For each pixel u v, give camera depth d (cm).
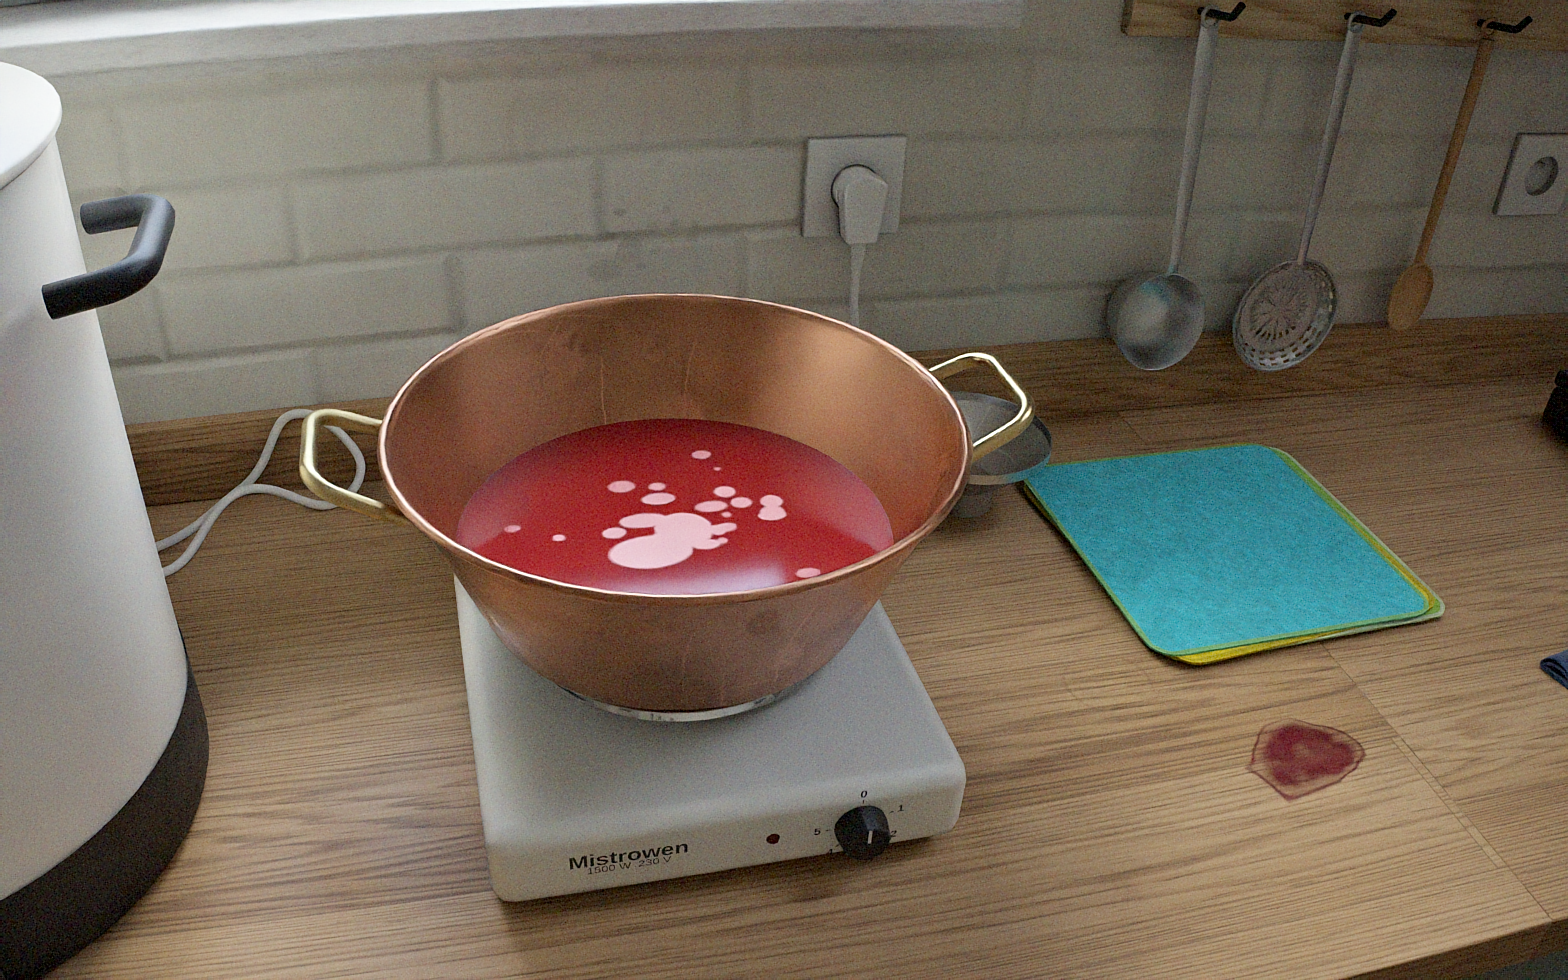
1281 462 111.2
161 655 71.0
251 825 76.4
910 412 81.4
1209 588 96.3
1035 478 107.7
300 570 96.4
